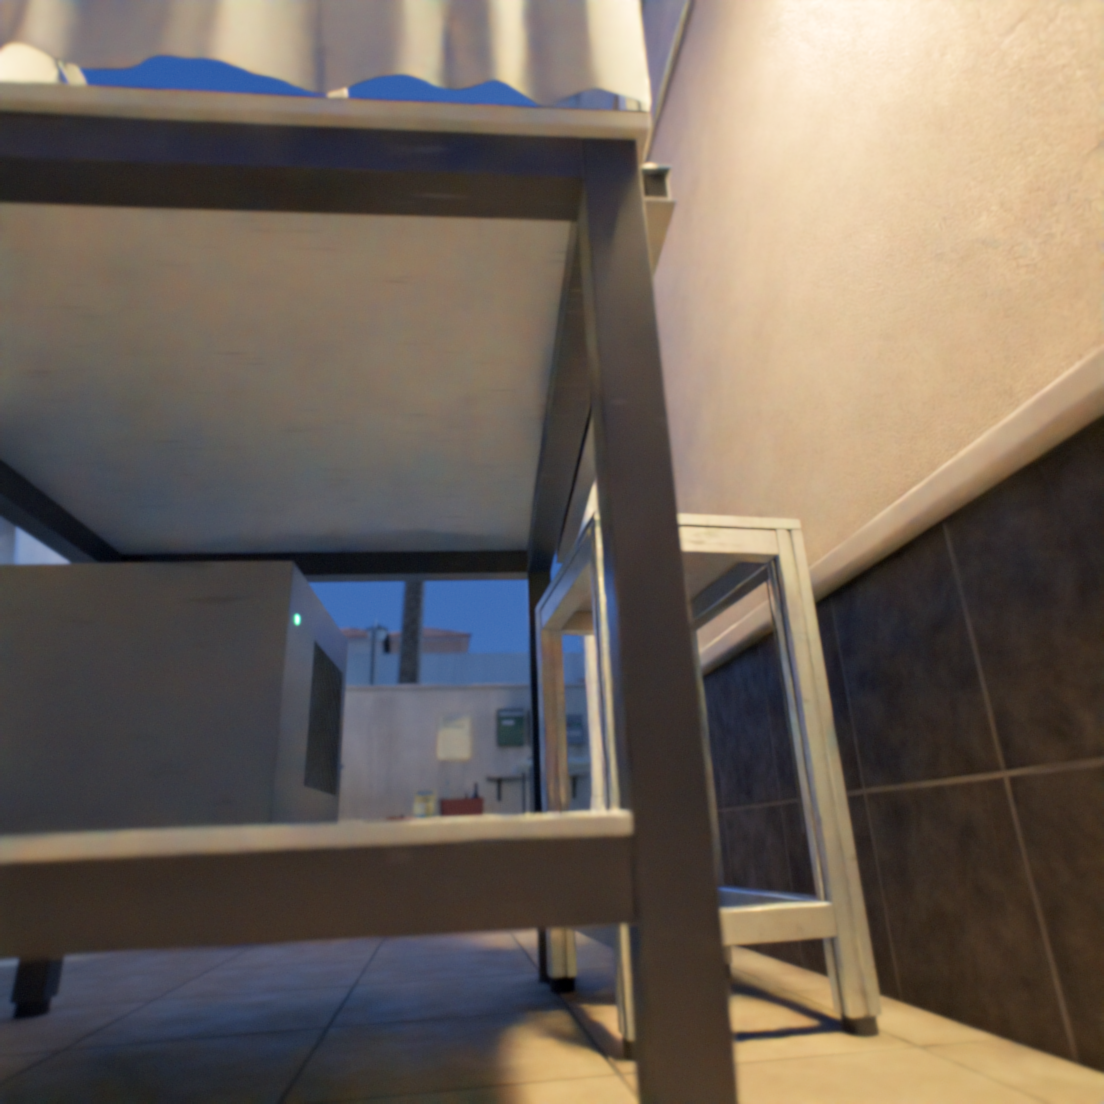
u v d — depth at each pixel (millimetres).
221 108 599
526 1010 1064
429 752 7406
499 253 759
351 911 411
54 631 836
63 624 840
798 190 1344
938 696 936
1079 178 743
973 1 897
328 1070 820
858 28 1149
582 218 634
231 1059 883
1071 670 736
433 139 619
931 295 969
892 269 1055
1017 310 822
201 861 414
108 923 400
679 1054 400
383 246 743
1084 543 723
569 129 628
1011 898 811
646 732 459
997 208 853
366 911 412
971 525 880
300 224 712
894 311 1050
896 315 1045
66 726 802
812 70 1295
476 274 786
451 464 1177
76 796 778
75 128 591
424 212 644
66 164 584
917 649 979
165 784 789
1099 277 718
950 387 931
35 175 593
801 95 1335
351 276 780
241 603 865
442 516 1362
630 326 567
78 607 848
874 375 1099
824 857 914
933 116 968
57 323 829
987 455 817
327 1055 879
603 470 535
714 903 428
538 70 641
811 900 944
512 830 433
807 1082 709
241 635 852
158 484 1197
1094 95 727
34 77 1320
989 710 847
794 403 1354
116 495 1227
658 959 415
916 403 999
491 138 625
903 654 1009
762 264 1497
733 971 1287
